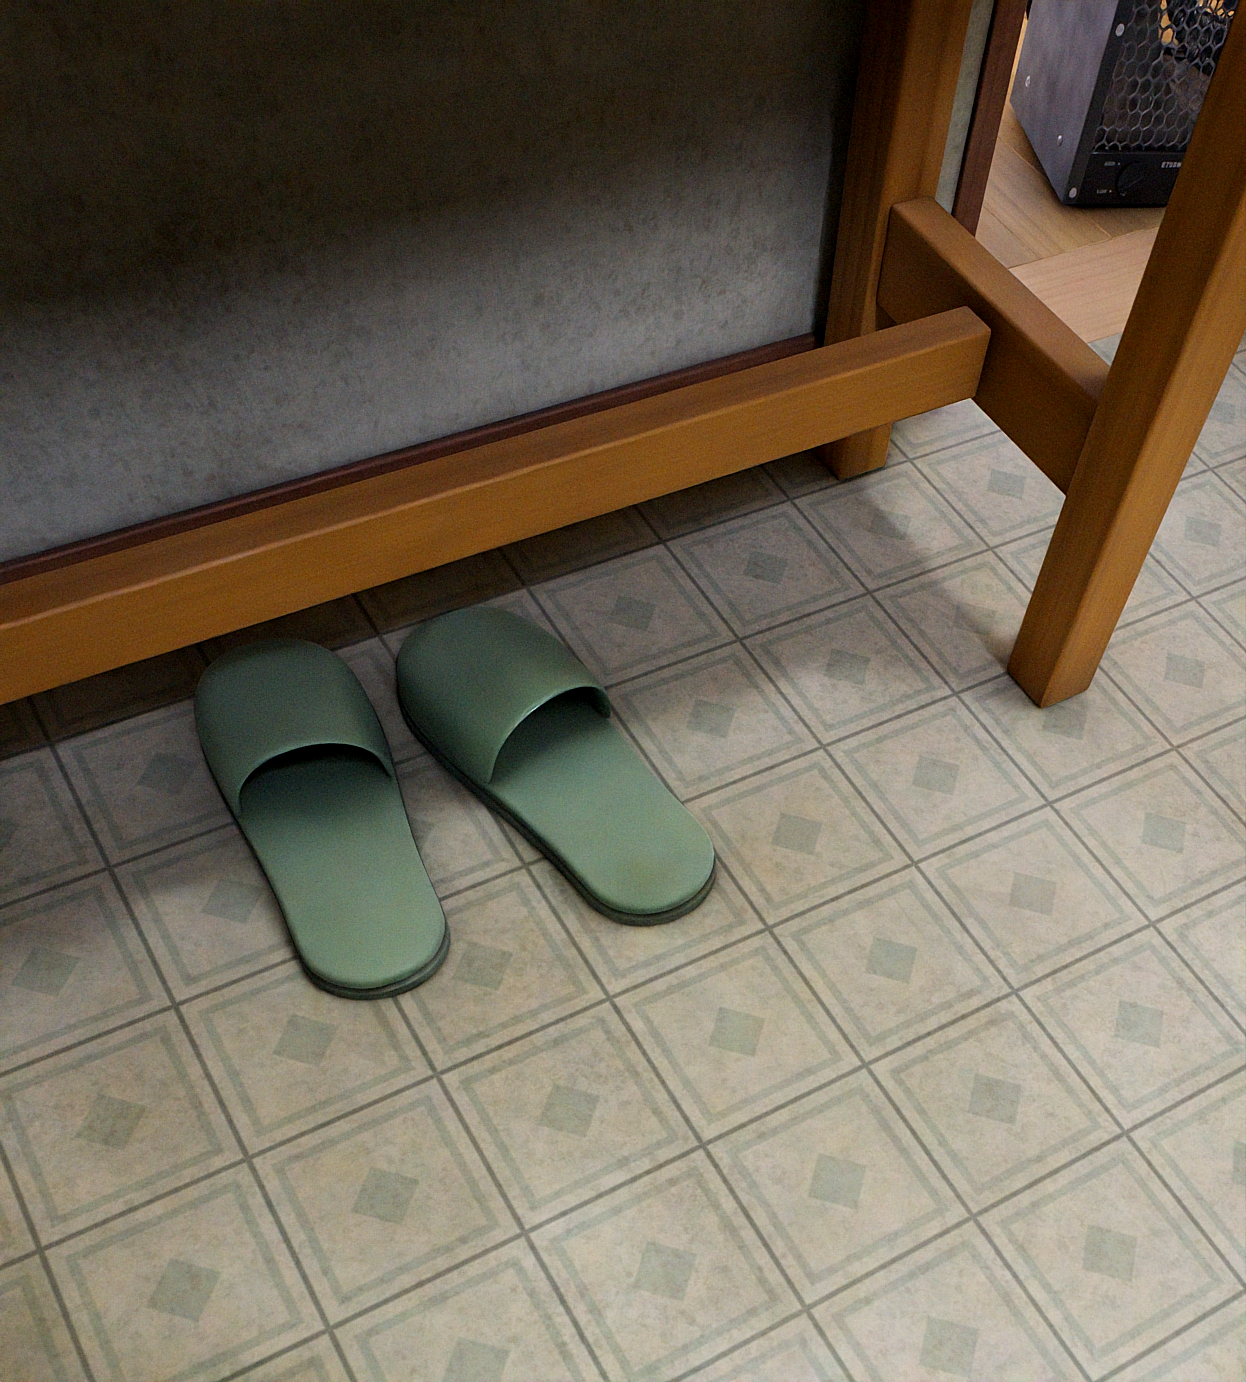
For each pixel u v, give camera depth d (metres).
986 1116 0.544
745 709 0.636
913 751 0.633
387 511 0.475
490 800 0.589
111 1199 0.494
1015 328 0.553
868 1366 0.490
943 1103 0.545
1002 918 0.592
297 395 0.564
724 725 0.631
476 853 0.583
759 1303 0.498
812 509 0.707
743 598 0.671
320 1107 0.519
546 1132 0.523
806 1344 0.492
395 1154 0.513
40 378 0.504
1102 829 0.621
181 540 0.458
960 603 0.684
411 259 0.541
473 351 0.590
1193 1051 0.568
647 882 0.566
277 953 0.550
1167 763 0.644
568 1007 0.550
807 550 0.692
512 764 0.589
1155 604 0.696
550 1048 0.541
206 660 0.621
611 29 0.507
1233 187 0.429
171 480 0.566
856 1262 0.509
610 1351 0.484
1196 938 0.596
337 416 0.582
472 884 0.575
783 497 0.710
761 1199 0.518
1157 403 0.498
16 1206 0.490
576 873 0.568
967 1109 0.544
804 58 0.557
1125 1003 0.576
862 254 0.611
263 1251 0.490
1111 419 0.522
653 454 0.517
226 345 0.531
